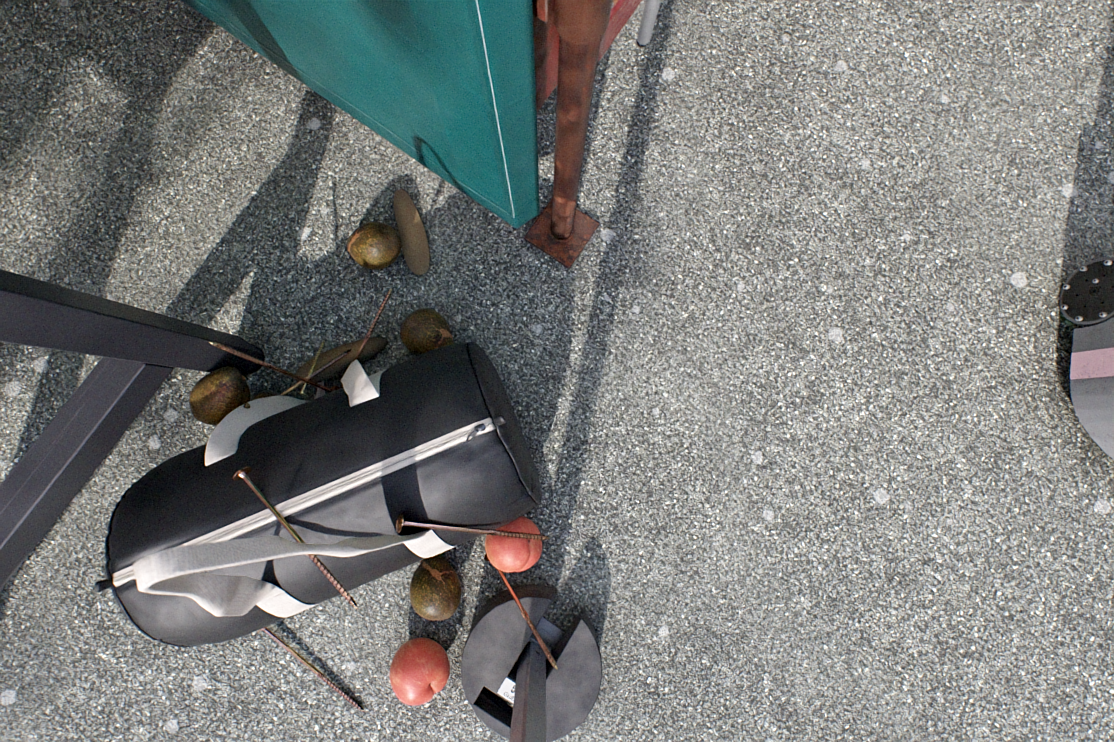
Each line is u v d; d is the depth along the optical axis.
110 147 0.868
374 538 0.535
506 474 0.588
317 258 0.844
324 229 0.849
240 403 0.714
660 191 0.848
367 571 0.613
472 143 0.565
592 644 0.716
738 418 0.809
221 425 0.630
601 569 0.789
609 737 0.764
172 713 0.775
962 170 0.846
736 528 0.792
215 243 0.849
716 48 0.873
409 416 0.579
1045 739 0.757
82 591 0.795
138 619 0.570
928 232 0.836
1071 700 0.762
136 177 0.863
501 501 0.600
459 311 0.832
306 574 0.583
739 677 0.770
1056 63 0.862
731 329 0.824
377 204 0.852
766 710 0.765
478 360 0.625
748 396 0.813
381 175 0.857
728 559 0.788
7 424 0.823
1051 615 0.774
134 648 0.786
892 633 0.774
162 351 0.614
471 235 0.845
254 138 0.867
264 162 0.862
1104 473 0.794
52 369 0.831
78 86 0.880
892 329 0.820
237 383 0.703
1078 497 0.791
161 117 0.873
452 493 0.576
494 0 0.344
